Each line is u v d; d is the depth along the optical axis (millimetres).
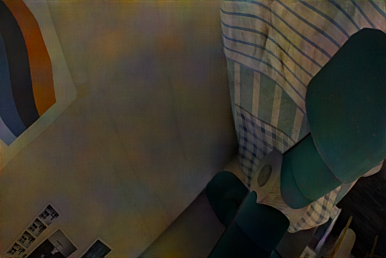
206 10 506
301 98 386
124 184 555
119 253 660
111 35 381
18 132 314
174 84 536
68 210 461
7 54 256
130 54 424
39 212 404
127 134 499
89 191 485
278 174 57
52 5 286
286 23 339
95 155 461
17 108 299
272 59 400
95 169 474
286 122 447
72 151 417
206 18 517
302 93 379
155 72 484
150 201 658
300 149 53
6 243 357
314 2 280
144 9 404
